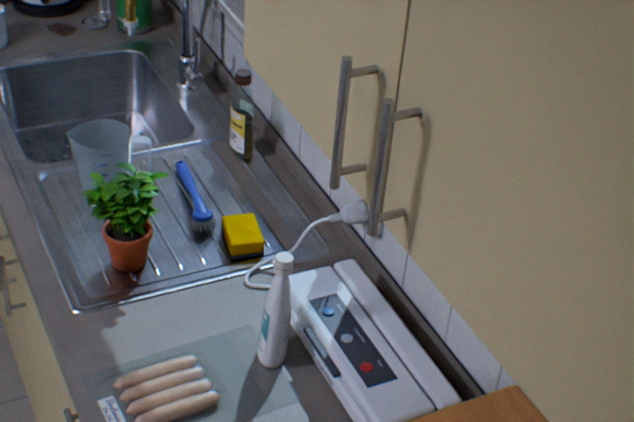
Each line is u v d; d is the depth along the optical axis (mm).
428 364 1679
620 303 840
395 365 1675
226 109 2418
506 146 940
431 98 1044
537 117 889
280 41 1366
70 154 2532
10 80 2525
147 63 2590
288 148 2247
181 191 2158
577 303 892
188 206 2118
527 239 940
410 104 1085
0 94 2519
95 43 2636
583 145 841
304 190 2180
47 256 1954
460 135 1008
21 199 2090
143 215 1889
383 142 1067
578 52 824
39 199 2090
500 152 951
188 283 1914
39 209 2064
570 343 913
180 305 1870
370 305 1785
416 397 1622
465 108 990
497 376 1654
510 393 1515
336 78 1234
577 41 822
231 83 2456
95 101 2651
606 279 850
